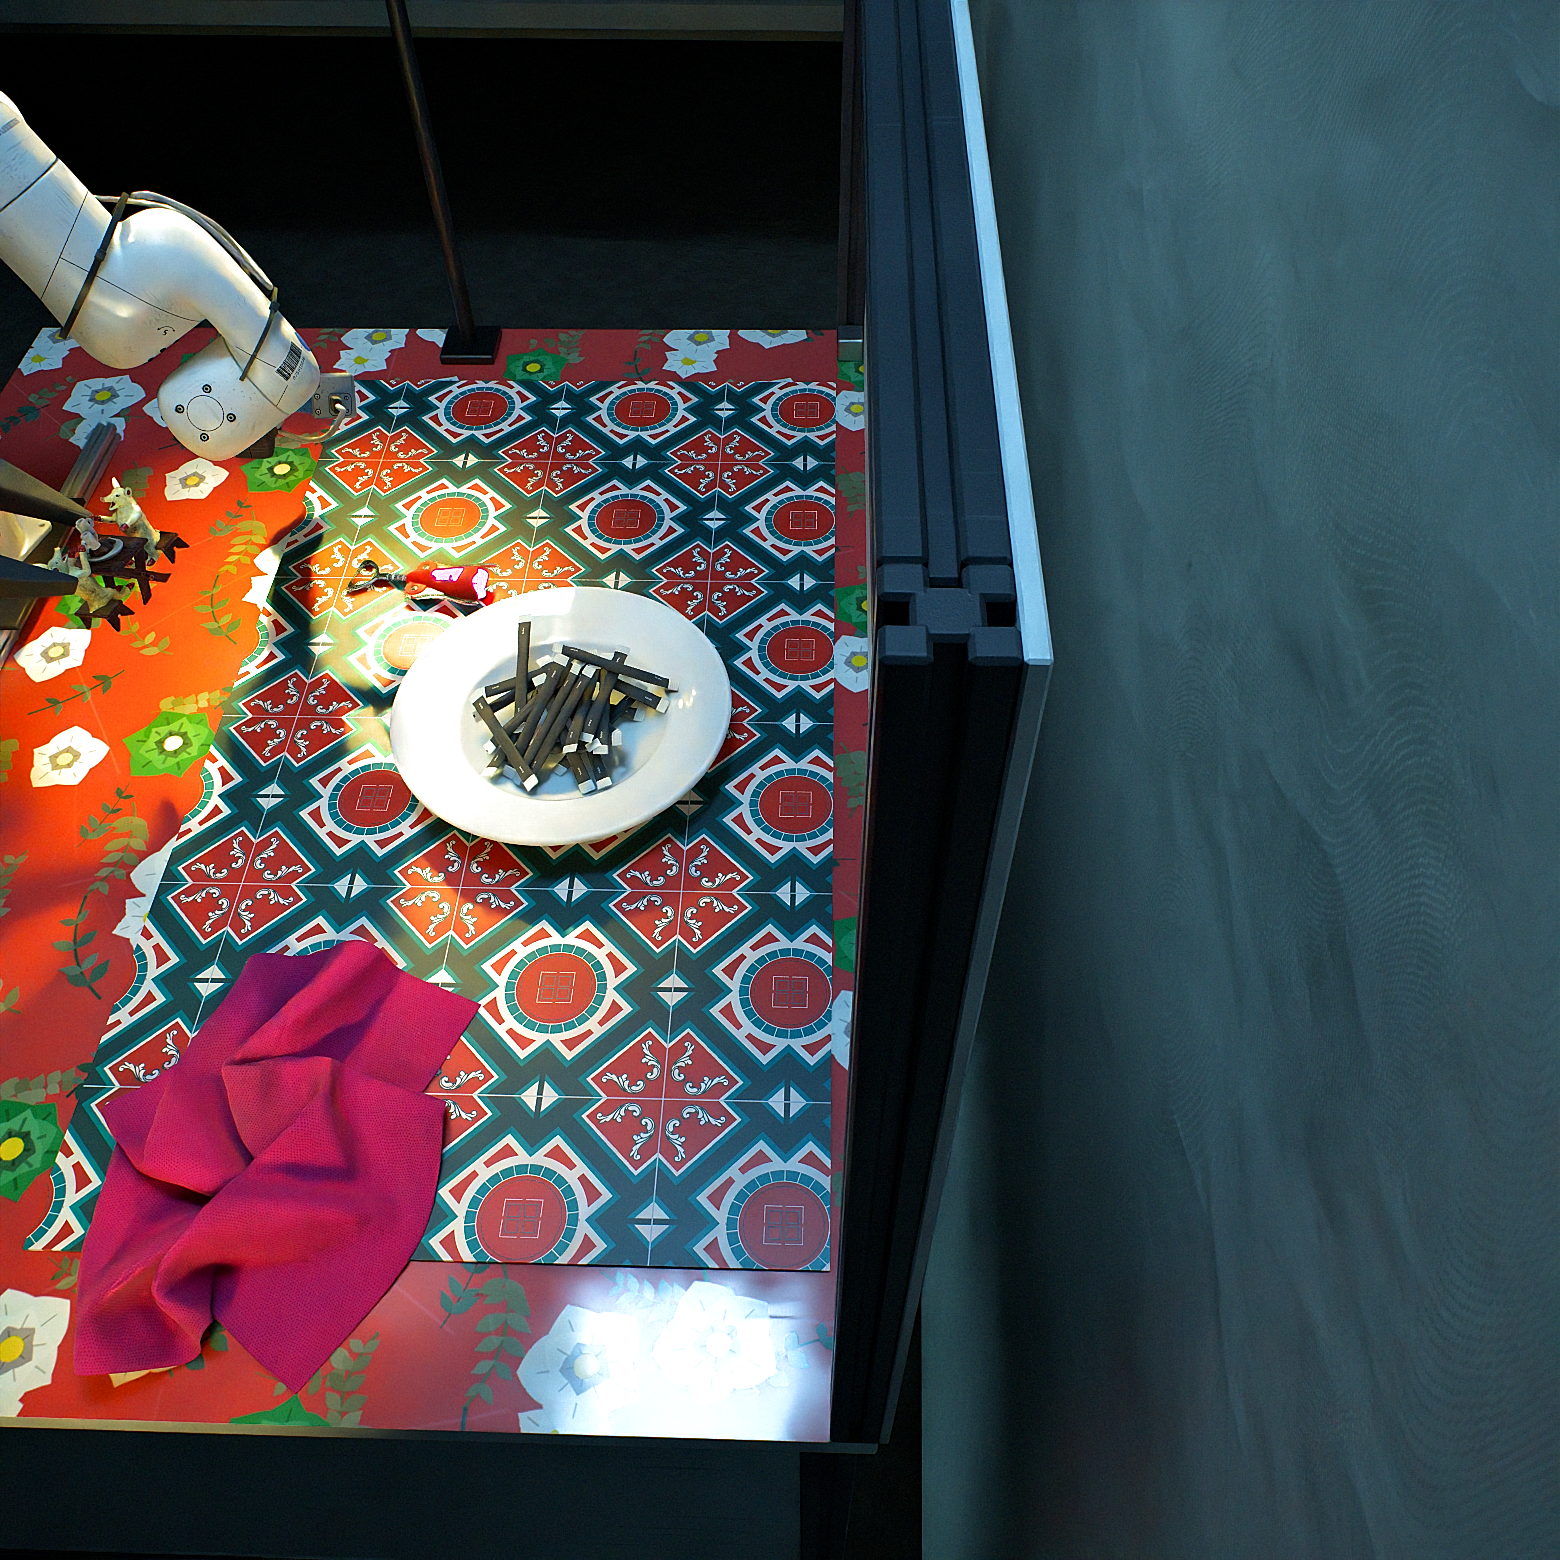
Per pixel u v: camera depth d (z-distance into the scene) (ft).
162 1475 4.441
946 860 1.098
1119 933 1.881
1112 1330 1.822
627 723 3.818
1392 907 0.952
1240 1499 1.241
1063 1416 2.165
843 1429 2.606
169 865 3.576
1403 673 0.949
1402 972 0.931
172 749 3.836
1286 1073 1.162
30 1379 2.792
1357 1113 1.001
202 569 4.296
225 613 4.171
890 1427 2.581
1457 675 0.865
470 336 4.931
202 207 10.896
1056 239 2.790
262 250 10.482
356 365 4.957
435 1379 2.778
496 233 10.574
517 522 4.393
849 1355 2.212
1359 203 1.071
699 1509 4.351
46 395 4.878
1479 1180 0.808
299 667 4.011
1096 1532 1.874
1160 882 1.650
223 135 11.629
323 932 3.439
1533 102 0.795
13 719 3.917
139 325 3.254
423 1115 3.070
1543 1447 0.725
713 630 4.075
